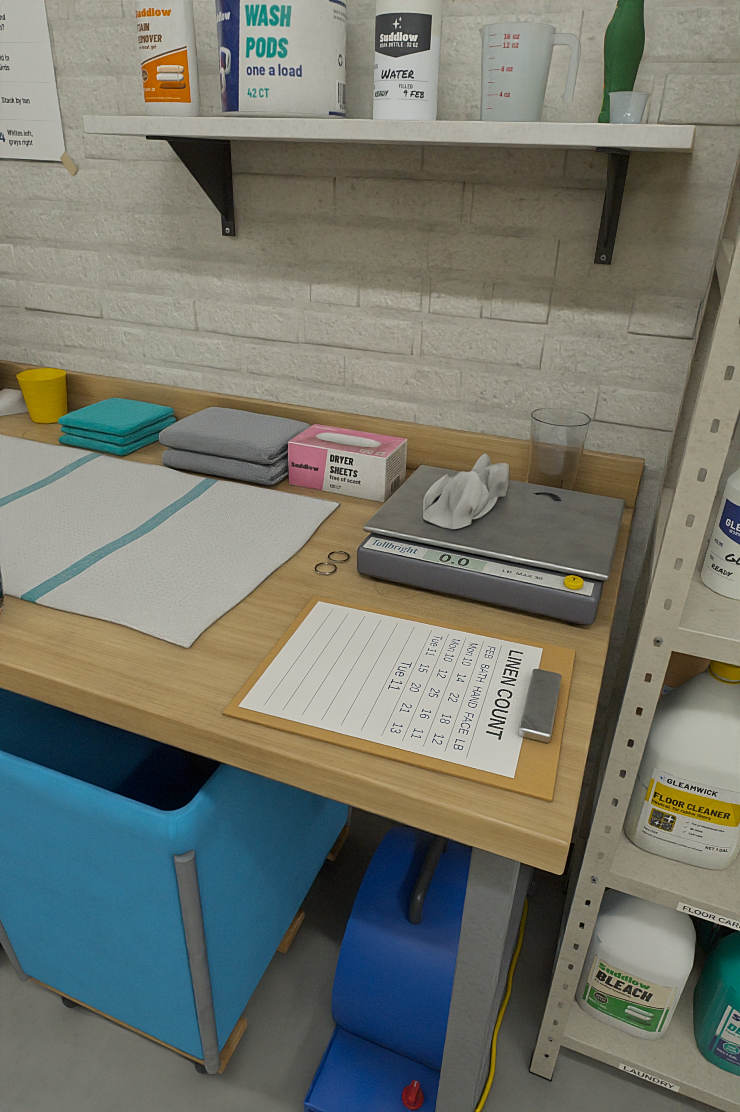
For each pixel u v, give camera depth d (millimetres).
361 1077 1146
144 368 1427
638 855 1005
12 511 1073
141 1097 1199
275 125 913
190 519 1067
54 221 1356
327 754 661
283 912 1265
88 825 886
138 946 1018
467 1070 868
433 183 1083
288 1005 1337
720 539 834
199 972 960
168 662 773
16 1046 1261
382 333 1214
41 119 1271
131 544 994
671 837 979
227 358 1347
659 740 942
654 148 794
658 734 946
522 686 748
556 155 1007
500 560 889
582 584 832
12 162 1339
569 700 738
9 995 1337
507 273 1102
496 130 825
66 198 1326
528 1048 1284
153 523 1052
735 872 985
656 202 991
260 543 1006
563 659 792
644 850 1013
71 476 1193
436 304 1159
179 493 1146
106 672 755
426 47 881
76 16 1171
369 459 1122
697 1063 1141
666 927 1090
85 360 1473
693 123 938
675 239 1003
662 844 990
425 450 1245
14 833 983
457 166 1061
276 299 1264
